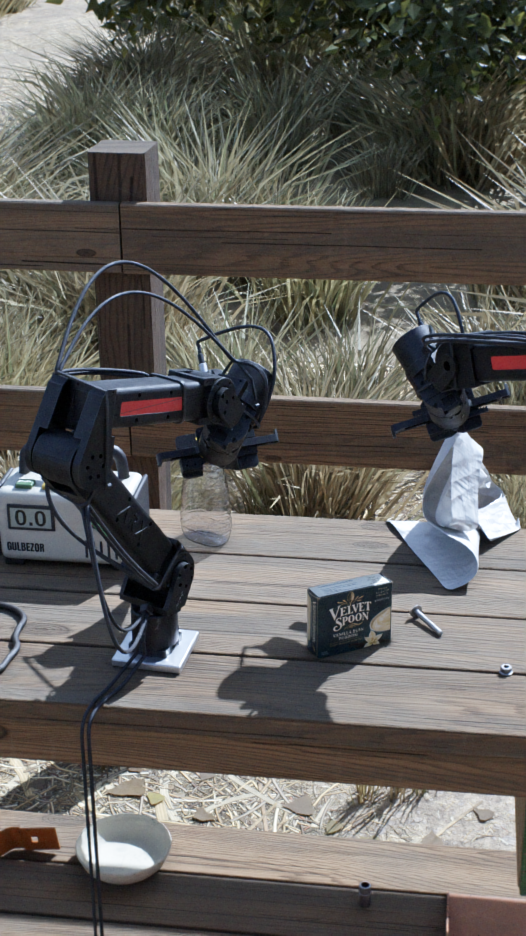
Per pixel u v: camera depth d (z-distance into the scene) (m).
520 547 2.168
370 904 2.323
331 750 1.827
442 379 1.872
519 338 1.712
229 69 10.053
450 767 1.813
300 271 2.693
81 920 2.293
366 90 8.019
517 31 7.282
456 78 6.998
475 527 2.099
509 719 1.757
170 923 2.286
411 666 1.871
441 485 2.209
